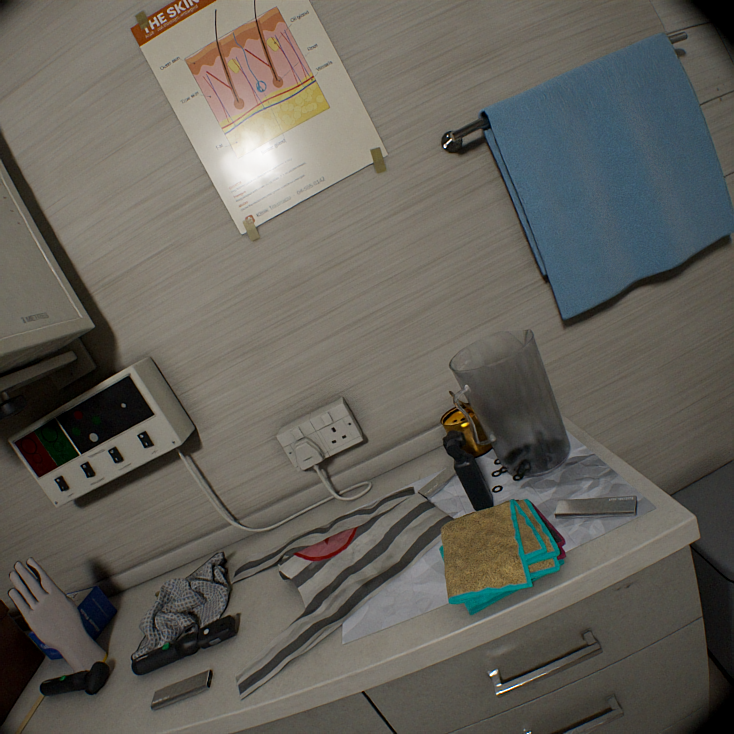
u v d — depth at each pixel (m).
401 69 0.721
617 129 0.674
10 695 0.700
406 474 0.845
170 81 0.717
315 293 0.816
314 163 0.757
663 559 0.486
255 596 0.717
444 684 0.528
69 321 0.690
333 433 0.837
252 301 0.818
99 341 0.833
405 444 0.877
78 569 0.966
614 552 0.462
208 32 0.698
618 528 0.489
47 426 0.783
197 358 0.844
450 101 0.735
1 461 0.896
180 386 0.858
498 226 0.789
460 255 0.802
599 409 0.880
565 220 0.715
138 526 0.936
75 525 0.936
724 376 0.867
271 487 0.915
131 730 0.541
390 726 0.555
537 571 0.475
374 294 0.818
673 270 0.810
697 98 0.727
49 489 0.817
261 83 0.722
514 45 0.710
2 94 0.712
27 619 0.660
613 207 0.723
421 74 0.723
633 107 0.669
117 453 0.792
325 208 0.779
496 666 0.522
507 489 0.658
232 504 0.924
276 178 0.762
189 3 0.683
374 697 0.532
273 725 0.545
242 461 0.899
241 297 0.816
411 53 0.714
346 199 0.775
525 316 0.831
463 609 0.499
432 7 0.694
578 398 0.874
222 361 0.846
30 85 0.711
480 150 0.756
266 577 0.754
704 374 0.865
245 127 0.740
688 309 0.830
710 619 0.808
